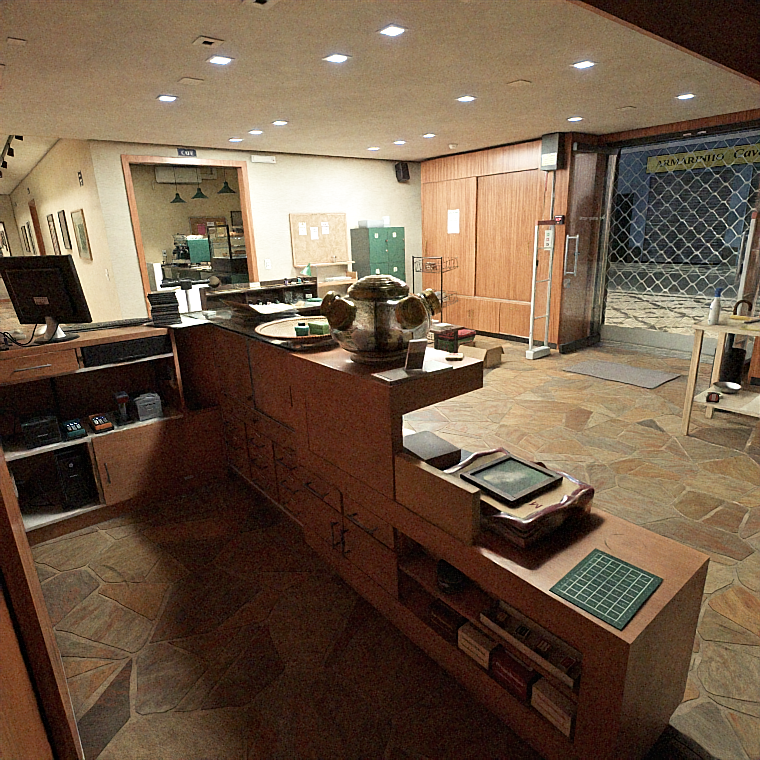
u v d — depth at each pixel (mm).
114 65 2718
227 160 5529
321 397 1894
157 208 9833
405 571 1699
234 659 1796
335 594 2097
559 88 3530
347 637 1874
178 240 9021
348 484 1869
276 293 5059
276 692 1662
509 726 1514
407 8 2145
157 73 2878
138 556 2395
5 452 2403
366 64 2858
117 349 2541
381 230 6555
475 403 4272
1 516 992
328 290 6724
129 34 2310
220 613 2016
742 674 1663
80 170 5252
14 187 10780
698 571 1293
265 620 1974
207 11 2102
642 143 5373
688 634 1361
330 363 1846
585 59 2915
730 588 2048
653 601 1184
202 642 1876
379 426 1634
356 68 2922
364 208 6817
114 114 3798
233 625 1952
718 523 2483
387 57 2753
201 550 2423
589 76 3263
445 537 1484
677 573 1273
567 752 1279
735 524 2470
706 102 4139
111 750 1493
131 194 5008
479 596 1556
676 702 1434
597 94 3740
